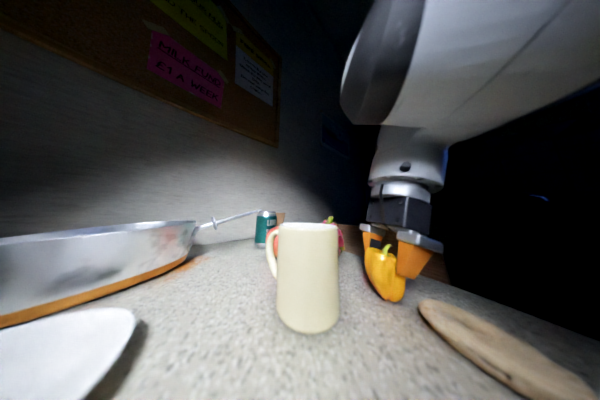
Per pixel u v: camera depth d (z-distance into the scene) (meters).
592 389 0.126
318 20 1.087
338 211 0.973
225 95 0.535
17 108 0.319
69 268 0.176
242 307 0.153
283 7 0.842
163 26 0.455
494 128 0.149
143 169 0.384
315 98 0.957
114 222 0.349
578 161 1.007
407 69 0.117
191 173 0.444
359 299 0.170
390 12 0.110
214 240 0.460
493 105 0.124
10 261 0.167
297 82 0.849
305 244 0.131
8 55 0.327
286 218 0.664
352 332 0.127
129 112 0.388
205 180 0.465
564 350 0.151
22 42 0.337
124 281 0.198
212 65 0.522
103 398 0.099
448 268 0.899
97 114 0.361
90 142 0.348
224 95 0.533
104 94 0.372
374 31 0.117
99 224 0.339
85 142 0.345
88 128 0.350
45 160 0.320
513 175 1.116
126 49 0.399
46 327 0.134
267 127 0.642
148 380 0.102
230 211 0.502
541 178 1.057
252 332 0.124
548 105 0.124
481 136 1.046
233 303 0.159
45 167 0.319
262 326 0.129
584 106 0.873
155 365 0.109
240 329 0.127
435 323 0.131
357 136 1.360
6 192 0.301
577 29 0.100
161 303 0.168
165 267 0.231
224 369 0.101
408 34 0.110
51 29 0.348
